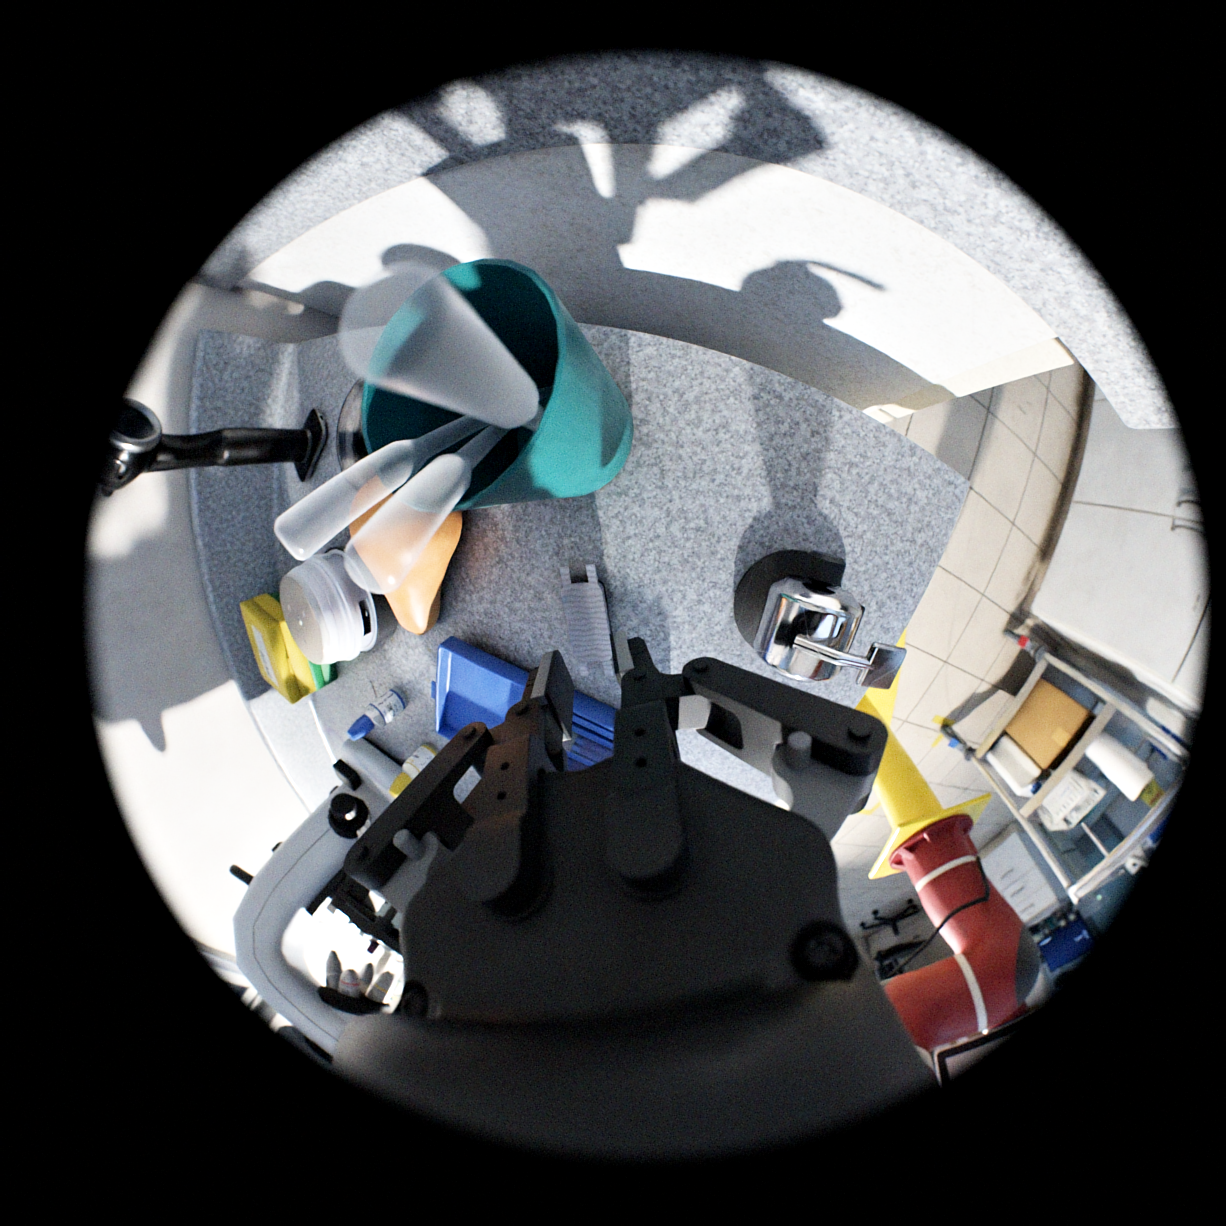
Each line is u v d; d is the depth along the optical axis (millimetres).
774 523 154
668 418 144
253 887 107
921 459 126
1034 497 624
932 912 288
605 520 168
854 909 1677
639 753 59
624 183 60
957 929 222
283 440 142
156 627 95
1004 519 688
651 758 57
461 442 113
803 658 119
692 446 147
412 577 150
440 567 164
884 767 608
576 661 202
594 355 81
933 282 56
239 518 167
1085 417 418
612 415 104
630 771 55
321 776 340
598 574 178
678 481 155
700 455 148
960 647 872
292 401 165
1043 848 362
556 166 51
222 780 167
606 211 78
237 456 109
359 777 284
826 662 117
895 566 149
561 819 54
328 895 163
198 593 142
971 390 101
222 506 144
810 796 51
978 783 1069
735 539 160
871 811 1210
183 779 110
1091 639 409
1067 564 521
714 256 97
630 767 56
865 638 166
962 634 855
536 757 70
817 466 140
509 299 68
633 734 65
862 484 138
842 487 141
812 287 95
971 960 147
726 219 71
